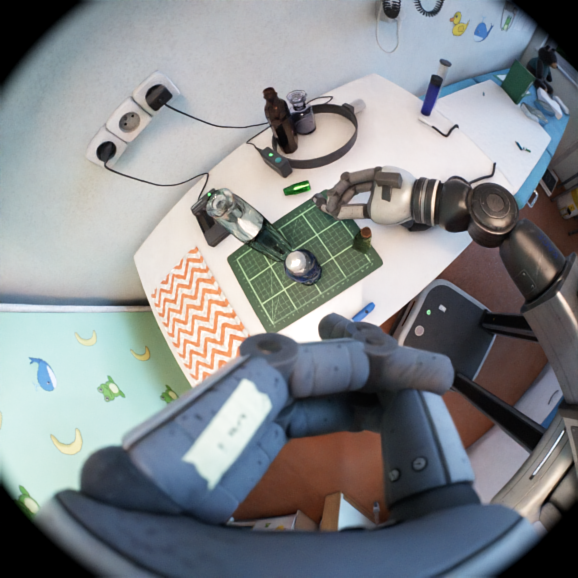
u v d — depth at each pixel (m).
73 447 0.148
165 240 0.443
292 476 1.155
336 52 0.291
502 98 0.400
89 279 0.422
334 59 0.311
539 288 0.101
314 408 0.061
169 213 0.448
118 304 0.614
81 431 0.190
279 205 0.382
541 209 0.842
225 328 0.382
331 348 0.058
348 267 0.343
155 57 0.143
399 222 0.229
